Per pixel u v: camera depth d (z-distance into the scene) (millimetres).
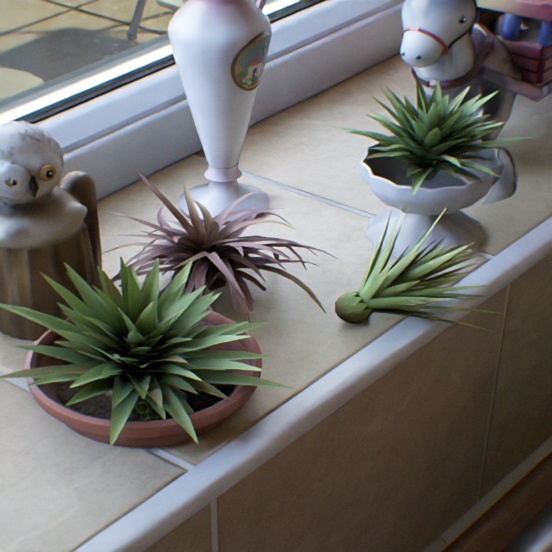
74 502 521
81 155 700
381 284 613
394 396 629
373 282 611
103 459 543
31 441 554
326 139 791
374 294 617
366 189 737
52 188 581
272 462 564
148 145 738
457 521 765
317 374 591
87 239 606
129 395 540
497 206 719
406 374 629
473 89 724
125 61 755
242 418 565
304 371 593
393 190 645
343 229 700
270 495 575
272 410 570
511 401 750
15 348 611
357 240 690
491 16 807
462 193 643
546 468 809
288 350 607
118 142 718
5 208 582
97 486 529
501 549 750
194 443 551
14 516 515
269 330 621
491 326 682
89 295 558
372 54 872
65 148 696
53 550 499
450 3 669
